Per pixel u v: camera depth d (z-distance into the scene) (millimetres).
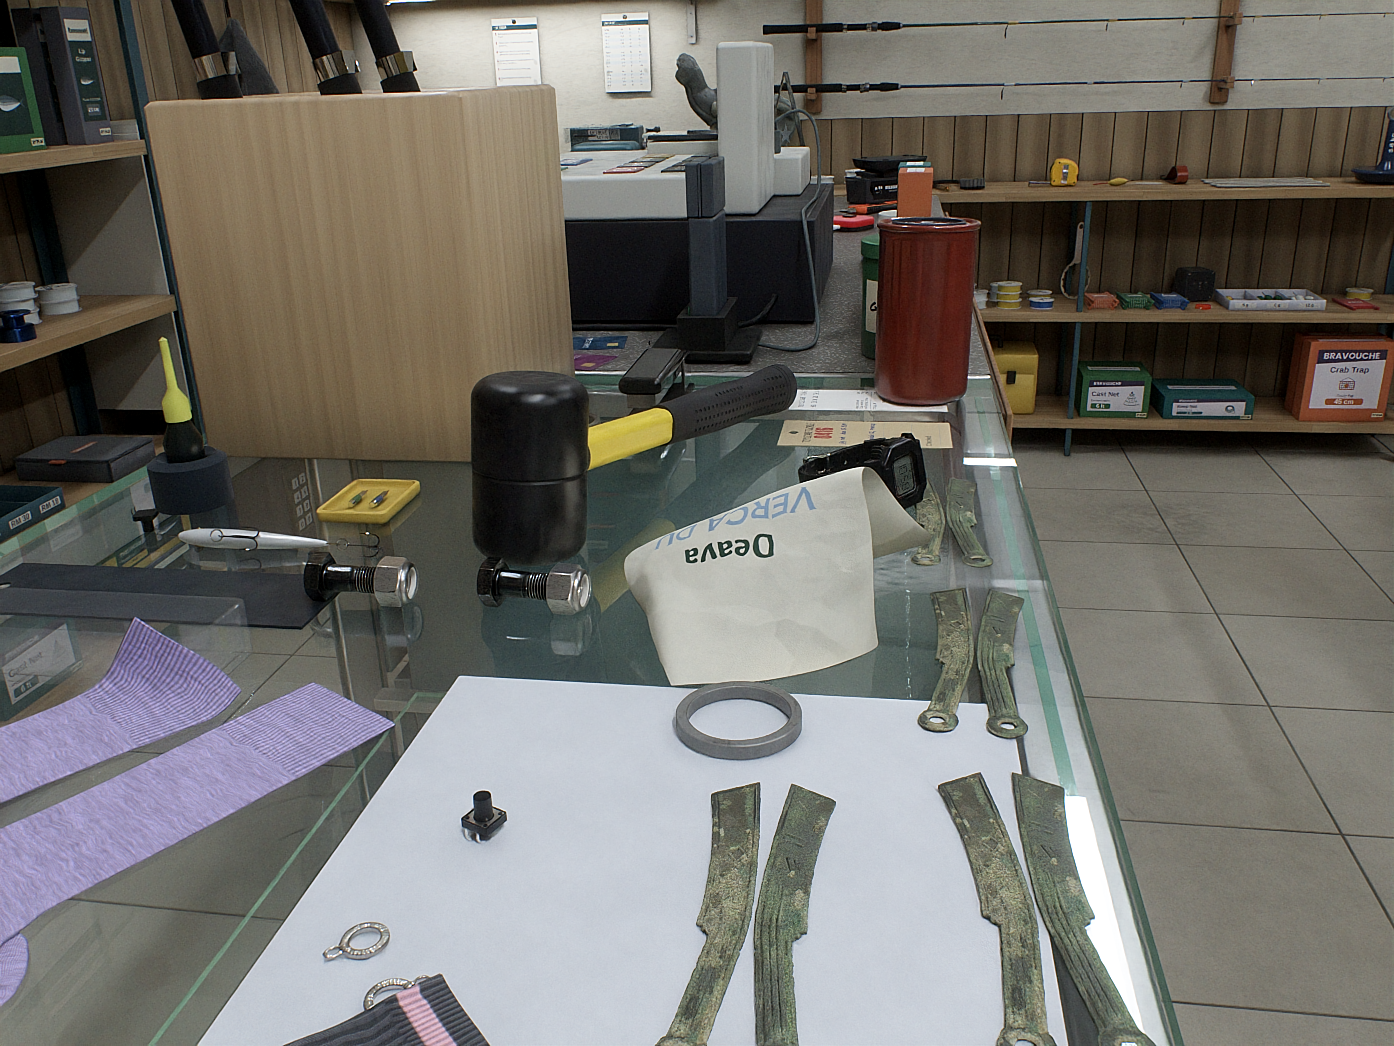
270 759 454
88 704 498
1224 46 3377
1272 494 3247
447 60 3768
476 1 3687
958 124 3587
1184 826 1873
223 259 772
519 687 505
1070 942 347
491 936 360
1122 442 3720
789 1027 320
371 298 765
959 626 542
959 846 393
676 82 3678
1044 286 3721
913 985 335
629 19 3622
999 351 3612
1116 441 3732
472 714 485
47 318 2220
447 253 746
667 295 1193
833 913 365
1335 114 3408
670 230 1168
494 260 777
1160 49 3422
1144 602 2638
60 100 2150
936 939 352
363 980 344
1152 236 3614
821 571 507
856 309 1245
